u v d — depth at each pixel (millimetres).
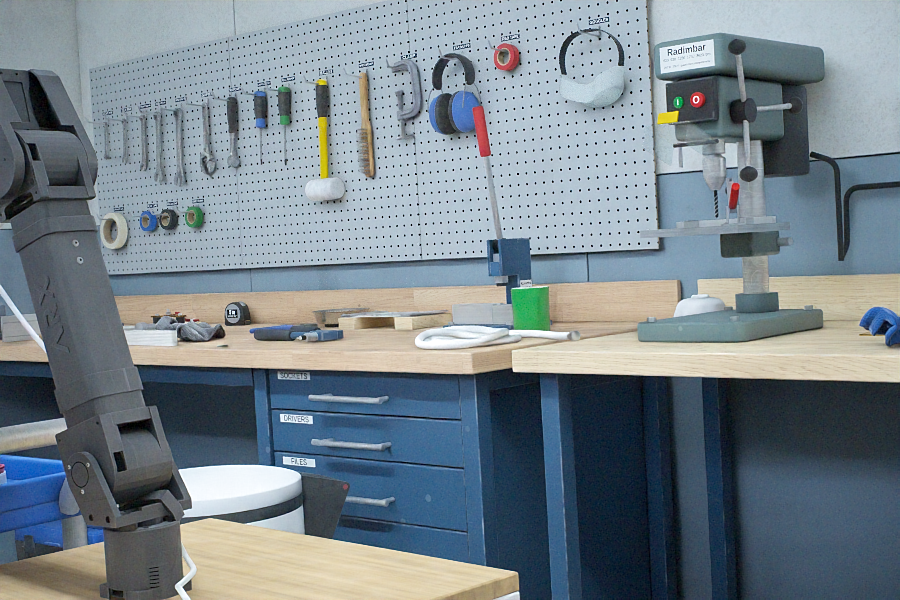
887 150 2592
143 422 1112
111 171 4270
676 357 2177
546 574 2671
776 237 2530
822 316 2506
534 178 3140
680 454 2956
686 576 2969
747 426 2839
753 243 2467
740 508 2865
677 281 2908
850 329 2436
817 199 2696
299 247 3703
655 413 2906
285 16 3708
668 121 2318
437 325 3216
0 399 4171
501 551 2569
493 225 3233
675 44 2385
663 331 2379
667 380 2964
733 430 2863
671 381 2957
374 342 2805
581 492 2760
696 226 2483
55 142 1125
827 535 2735
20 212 1136
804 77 2544
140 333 3163
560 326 2975
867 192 2625
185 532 1332
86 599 1087
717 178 2417
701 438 2917
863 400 2662
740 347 2198
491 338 2510
